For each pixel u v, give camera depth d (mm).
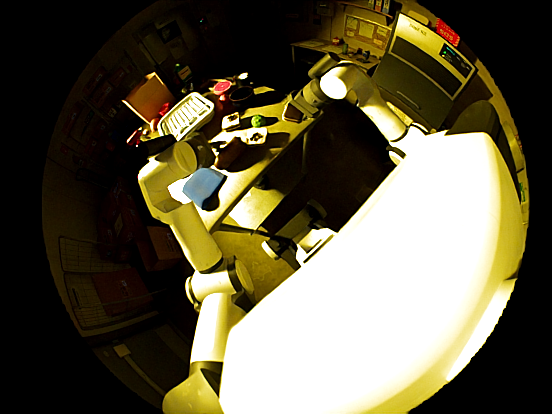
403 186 57
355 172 1436
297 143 1556
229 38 1639
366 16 440
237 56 2222
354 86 287
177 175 206
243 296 224
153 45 639
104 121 821
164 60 1095
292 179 1198
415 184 52
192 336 1138
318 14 701
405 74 618
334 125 1583
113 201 1041
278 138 556
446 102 499
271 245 1139
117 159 1482
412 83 631
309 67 1382
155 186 205
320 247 478
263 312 55
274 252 1148
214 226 507
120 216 1059
